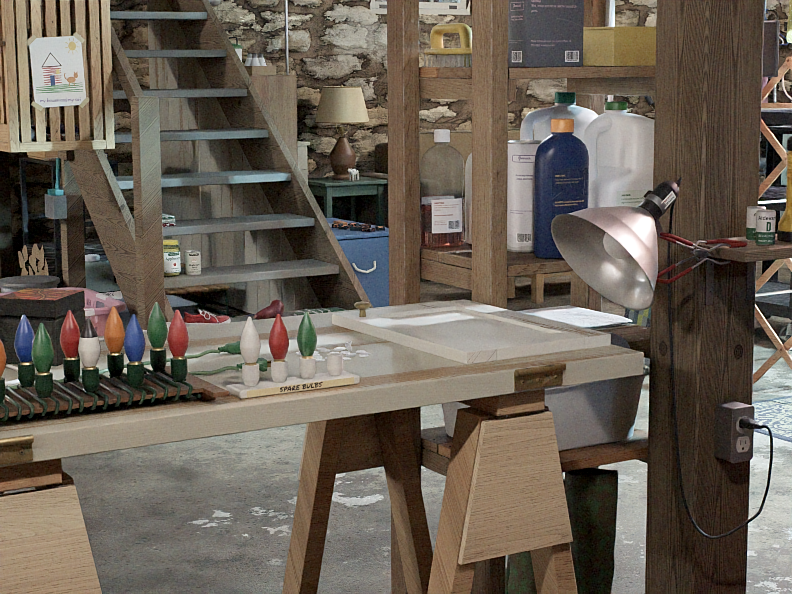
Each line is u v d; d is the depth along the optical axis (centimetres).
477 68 270.9
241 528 422.2
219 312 778.4
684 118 271.7
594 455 292.0
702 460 277.7
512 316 257.7
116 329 205.3
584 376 230.1
